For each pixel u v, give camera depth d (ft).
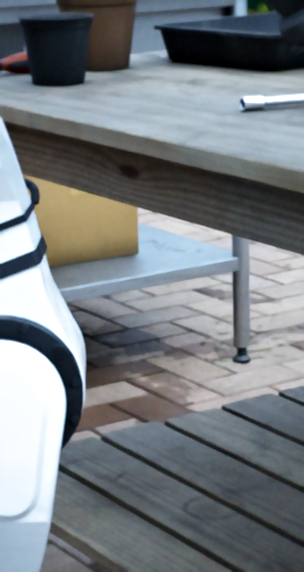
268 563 6.213
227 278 13.943
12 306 4.522
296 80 6.360
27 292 4.513
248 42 6.656
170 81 6.425
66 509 6.792
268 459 7.314
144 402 10.712
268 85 6.231
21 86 6.383
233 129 5.181
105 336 12.281
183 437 7.627
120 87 6.279
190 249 11.593
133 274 10.906
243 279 11.358
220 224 5.058
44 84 6.364
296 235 4.732
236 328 11.464
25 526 4.569
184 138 5.027
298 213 4.707
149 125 5.306
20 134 6.095
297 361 11.531
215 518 6.659
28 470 4.486
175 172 5.228
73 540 6.543
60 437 4.502
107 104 5.819
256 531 6.517
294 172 4.480
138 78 6.531
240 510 6.776
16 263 4.484
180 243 11.789
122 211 11.360
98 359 11.695
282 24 3.950
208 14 10.879
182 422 7.836
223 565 6.282
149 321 12.668
